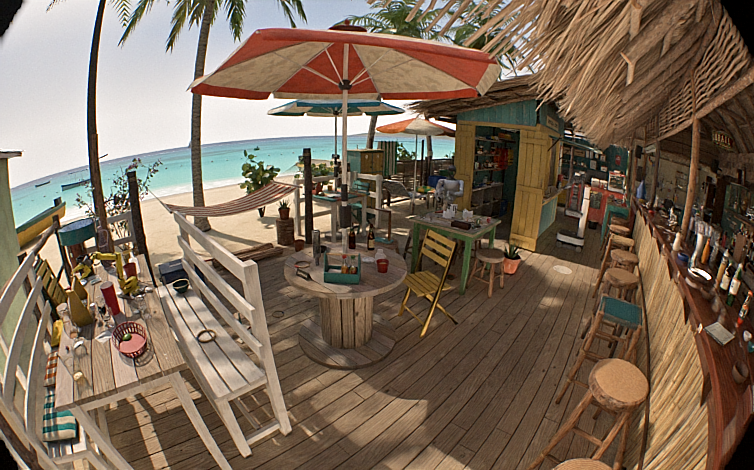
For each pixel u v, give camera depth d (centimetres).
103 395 67.8
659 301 167.7
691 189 154.7
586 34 57.2
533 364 218.2
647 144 412.5
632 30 60.9
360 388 204.4
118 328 104.7
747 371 25.7
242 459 135.2
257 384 136.1
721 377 36.5
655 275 203.0
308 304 314.7
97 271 155.6
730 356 41.1
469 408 181.8
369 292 199.2
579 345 231.6
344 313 229.7
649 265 238.6
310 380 210.2
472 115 486.5
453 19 70.3
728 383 32.1
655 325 160.3
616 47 74.5
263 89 244.6
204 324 166.9
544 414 165.6
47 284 139.9
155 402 159.9
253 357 228.4
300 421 171.5
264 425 163.9
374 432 166.0
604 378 96.7
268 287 345.8
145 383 86.7
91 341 91.0
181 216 187.7
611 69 90.8
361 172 581.3
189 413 101.5
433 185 794.8
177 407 161.9
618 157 706.2
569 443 135.7
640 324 128.6
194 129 473.4
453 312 303.1
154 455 117.9
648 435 85.9
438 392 199.2
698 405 50.6
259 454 141.3
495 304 315.0
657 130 309.7
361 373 220.0
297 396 192.9
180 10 376.6
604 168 753.3
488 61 119.3
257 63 183.4
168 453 123.5
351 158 586.2
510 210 732.9
